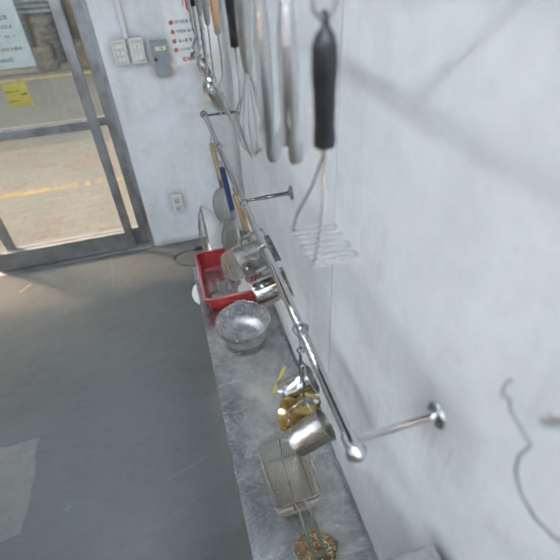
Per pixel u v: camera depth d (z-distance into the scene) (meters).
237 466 1.380
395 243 0.664
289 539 1.209
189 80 2.490
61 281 2.819
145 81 2.430
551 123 0.352
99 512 1.675
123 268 2.901
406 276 0.652
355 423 1.081
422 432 0.713
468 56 0.427
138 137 2.603
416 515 0.815
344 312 0.979
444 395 0.616
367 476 1.077
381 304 0.765
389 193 0.648
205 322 1.895
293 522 1.243
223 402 1.569
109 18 2.210
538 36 0.346
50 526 1.643
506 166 0.409
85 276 2.850
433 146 0.515
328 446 1.419
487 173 0.436
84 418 2.007
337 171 0.836
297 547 1.176
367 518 1.161
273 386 1.615
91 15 2.182
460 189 0.483
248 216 1.109
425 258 0.587
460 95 0.450
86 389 2.135
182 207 2.917
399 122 0.578
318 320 1.222
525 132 0.379
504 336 0.463
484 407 0.527
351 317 0.939
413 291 0.640
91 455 1.862
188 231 3.089
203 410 2.012
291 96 0.544
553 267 0.380
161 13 2.258
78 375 2.206
